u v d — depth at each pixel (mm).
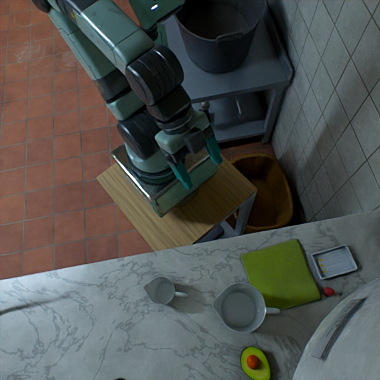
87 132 2294
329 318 335
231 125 2019
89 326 934
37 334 938
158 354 889
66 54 2611
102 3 521
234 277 949
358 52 990
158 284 949
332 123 1240
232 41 1366
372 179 1044
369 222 975
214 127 2025
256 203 1965
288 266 941
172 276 967
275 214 1927
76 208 2072
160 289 951
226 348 879
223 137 1991
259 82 1560
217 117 2052
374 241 952
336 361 249
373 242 951
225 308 914
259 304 853
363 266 928
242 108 2060
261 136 2086
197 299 935
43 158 2243
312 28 1257
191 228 1093
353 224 977
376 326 225
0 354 926
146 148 764
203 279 955
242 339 884
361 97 1019
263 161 1888
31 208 2101
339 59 1105
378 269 921
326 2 1119
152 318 926
